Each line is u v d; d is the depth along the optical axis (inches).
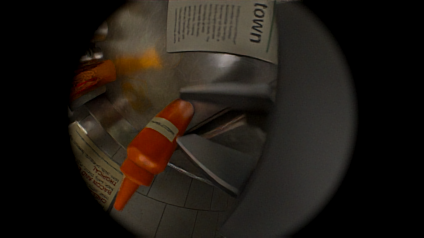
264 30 2.89
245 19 2.76
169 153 3.94
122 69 5.70
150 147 3.13
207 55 4.69
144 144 3.05
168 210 9.12
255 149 6.72
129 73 5.94
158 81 6.20
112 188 5.16
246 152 7.15
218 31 3.37
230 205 19.46
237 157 2.08
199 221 10.99
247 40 3.42
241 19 2.80
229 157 2.05
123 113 10.16
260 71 4.72
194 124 8.45
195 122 8.26
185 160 10.58
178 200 11.59
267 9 2.13
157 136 3.65
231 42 3.63
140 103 8.07
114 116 9.52
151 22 3.33
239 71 5.00
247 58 4.42
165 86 6.41
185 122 5.78
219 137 6.39
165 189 11.29
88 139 5.09
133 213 5.19
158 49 4.62
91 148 5.11
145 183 2.43
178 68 5.41
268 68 4.48
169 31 3.48
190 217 10.59
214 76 5.46
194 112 7.40
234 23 2.99
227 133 6.00
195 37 3.67
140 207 6.52
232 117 6.47
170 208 9.60
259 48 3.53
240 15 2.67
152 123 4.08
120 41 3.94
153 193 9.40
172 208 9.82
